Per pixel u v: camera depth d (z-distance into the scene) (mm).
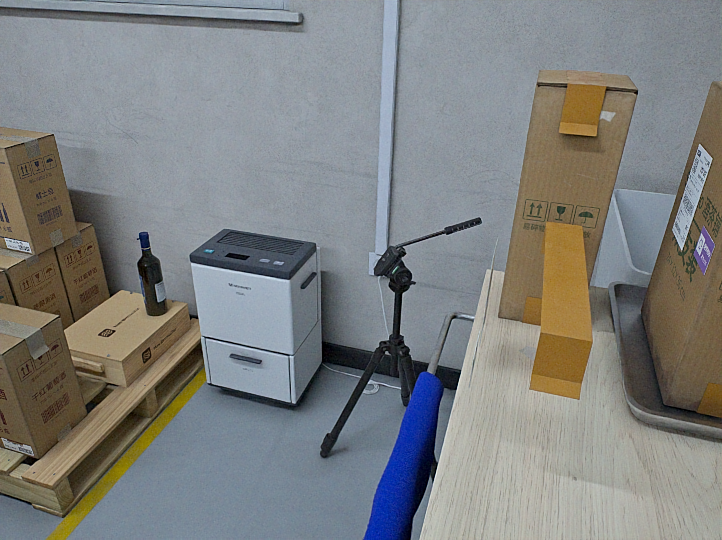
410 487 671
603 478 626
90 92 1872
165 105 1808
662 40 1322
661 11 1297
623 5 1314
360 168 1703
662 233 1452
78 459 1491
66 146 2007
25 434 1448
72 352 1750
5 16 1837
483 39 1437
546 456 652
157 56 1737
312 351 1875
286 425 1795
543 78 762
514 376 782
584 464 643
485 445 665
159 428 1769
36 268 1794
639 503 597
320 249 1881
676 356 709
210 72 1708
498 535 558
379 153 1642
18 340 1369
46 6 1740
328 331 2033
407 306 1880
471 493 603
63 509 1467
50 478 1432
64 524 1456
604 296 988
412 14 1461
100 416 1634
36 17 1803
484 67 1467
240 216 1918
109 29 1744
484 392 751
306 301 1738
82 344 1768
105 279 2110
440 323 1872
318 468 1642
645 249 1481
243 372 1805
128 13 1670
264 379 1790
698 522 578
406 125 1600
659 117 1398
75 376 1563
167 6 1625
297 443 1728
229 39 1642
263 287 1619
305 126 1695
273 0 1600
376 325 1955
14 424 1442
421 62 1509
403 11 1464
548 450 661
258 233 1928
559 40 1387
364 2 1483
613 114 727
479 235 1686
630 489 613
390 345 1516
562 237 729
